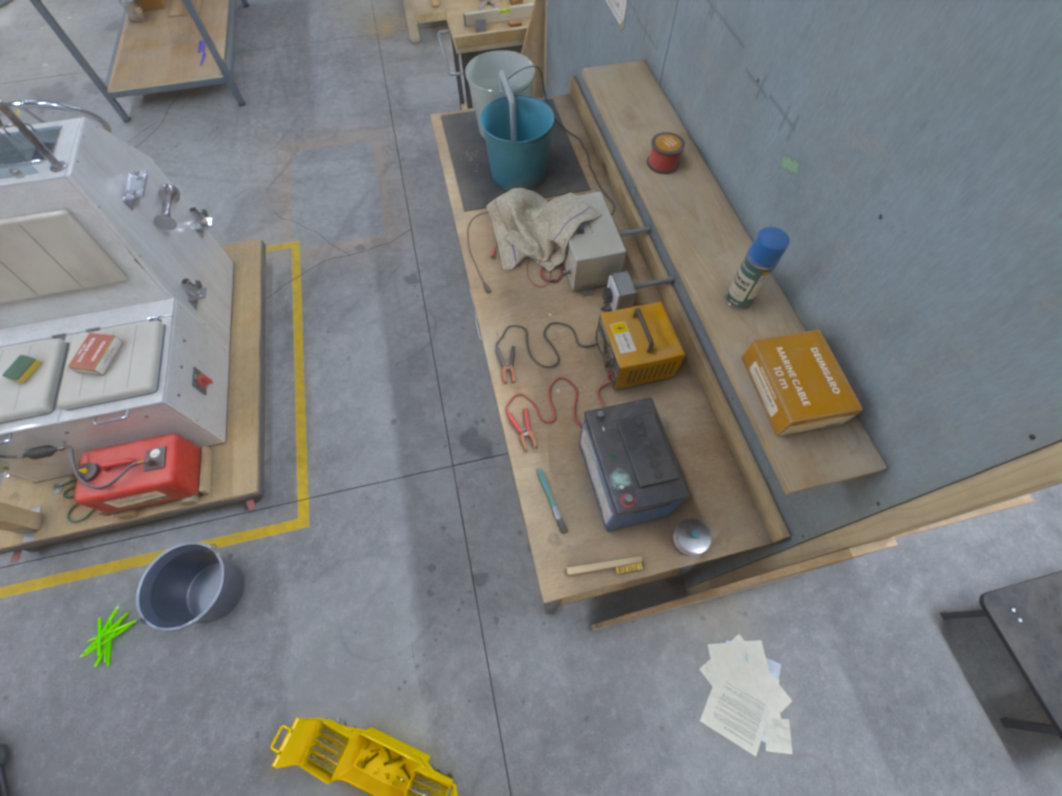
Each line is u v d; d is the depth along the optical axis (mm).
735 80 1025
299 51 3810
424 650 1931
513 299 1585
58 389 1793
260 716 1833
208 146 3303
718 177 1161
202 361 2101
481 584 2041
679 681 1880
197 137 3346
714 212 1119
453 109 3477
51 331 1917
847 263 838
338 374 2499
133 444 1895
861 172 772
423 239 2916
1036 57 527
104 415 1778
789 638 1946
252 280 2556
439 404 2420
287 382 2479
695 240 1081
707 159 1191
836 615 1984
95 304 1932
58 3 4142
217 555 1876
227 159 3243
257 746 1791
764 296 1010
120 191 1799
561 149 1910
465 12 2485
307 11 4074
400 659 1917
